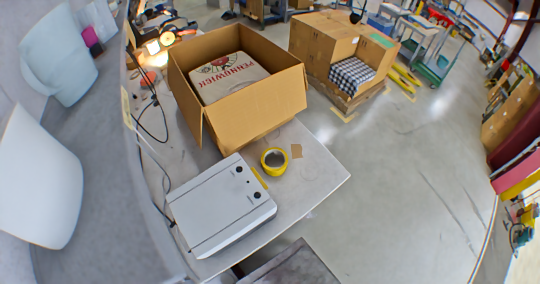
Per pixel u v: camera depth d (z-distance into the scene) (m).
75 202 0.102
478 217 1.329
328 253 1.305
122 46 0.271
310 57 2.039
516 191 1.077
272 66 0.732
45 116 0.171
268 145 0.754
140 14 1.209
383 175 1.660
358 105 2.110
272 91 0.563
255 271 0.861
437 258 1.179
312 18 1.861
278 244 1.343
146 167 0.681
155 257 0.099
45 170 0.070
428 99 2.337
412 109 2.173
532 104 0.706
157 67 1.049
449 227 1.330
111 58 0.240
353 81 1.719
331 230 1.403
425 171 1.683
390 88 2.364
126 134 0.156
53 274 0.059
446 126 2.065
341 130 1.920
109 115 0.165
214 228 0.421
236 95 0.499
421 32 2.157
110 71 0.215
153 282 0.089
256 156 0.727
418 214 1.440
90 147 0.142
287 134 0.784
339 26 1.789
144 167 0.680
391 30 2.726
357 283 1.160
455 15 3.684
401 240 1.324
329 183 0.677
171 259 0.109
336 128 1.931
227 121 0.525
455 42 4.919
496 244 1.060
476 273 0.953
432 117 2.131
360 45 1.833
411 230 1.364
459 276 1.008
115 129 0.154
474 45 6.045
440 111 2.222
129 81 0.988
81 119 0.163
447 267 1.103
